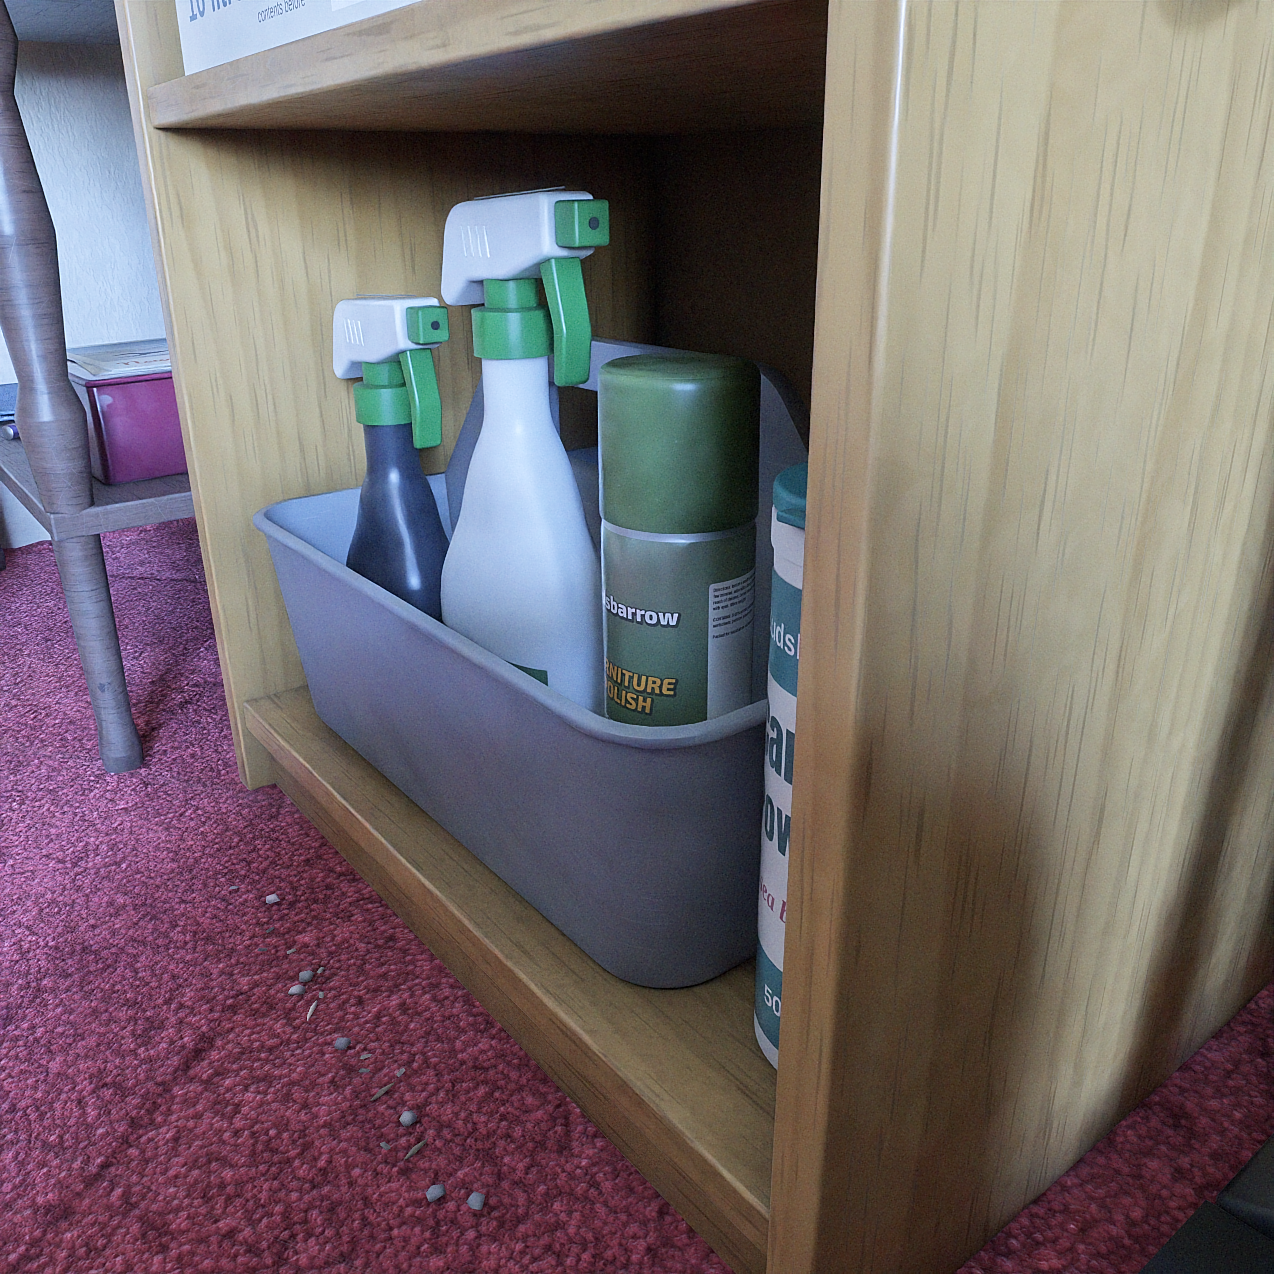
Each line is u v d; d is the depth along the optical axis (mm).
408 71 317
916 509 220
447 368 653
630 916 381
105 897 556
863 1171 292
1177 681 323
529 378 438
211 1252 366
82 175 1065
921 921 270
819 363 212
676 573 364
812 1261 291
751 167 634
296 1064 447
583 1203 384
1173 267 253
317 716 614
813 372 214
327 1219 378
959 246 204
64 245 1074
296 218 573
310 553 510
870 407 204
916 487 217
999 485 235
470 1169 398
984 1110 329
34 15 811
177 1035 463
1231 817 387
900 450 211
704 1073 361
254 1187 391
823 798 241
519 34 269
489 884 462
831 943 251
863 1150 288
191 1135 413
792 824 252
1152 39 223
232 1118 421
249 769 650
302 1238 371
